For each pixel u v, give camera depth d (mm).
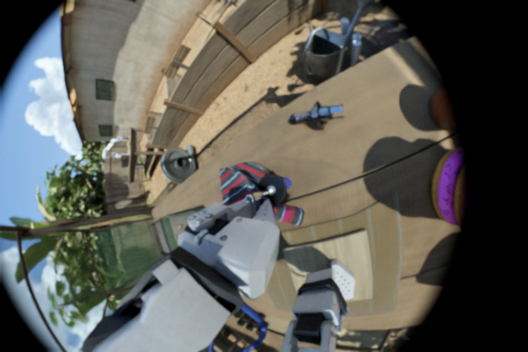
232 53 720
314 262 160
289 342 55
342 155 132
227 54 723
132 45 1395
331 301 68
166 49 1891
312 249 165
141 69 2134
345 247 124
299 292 111
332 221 148
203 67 805
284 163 202
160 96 2766
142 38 1351
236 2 680
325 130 144
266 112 875
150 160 2744
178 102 1124
